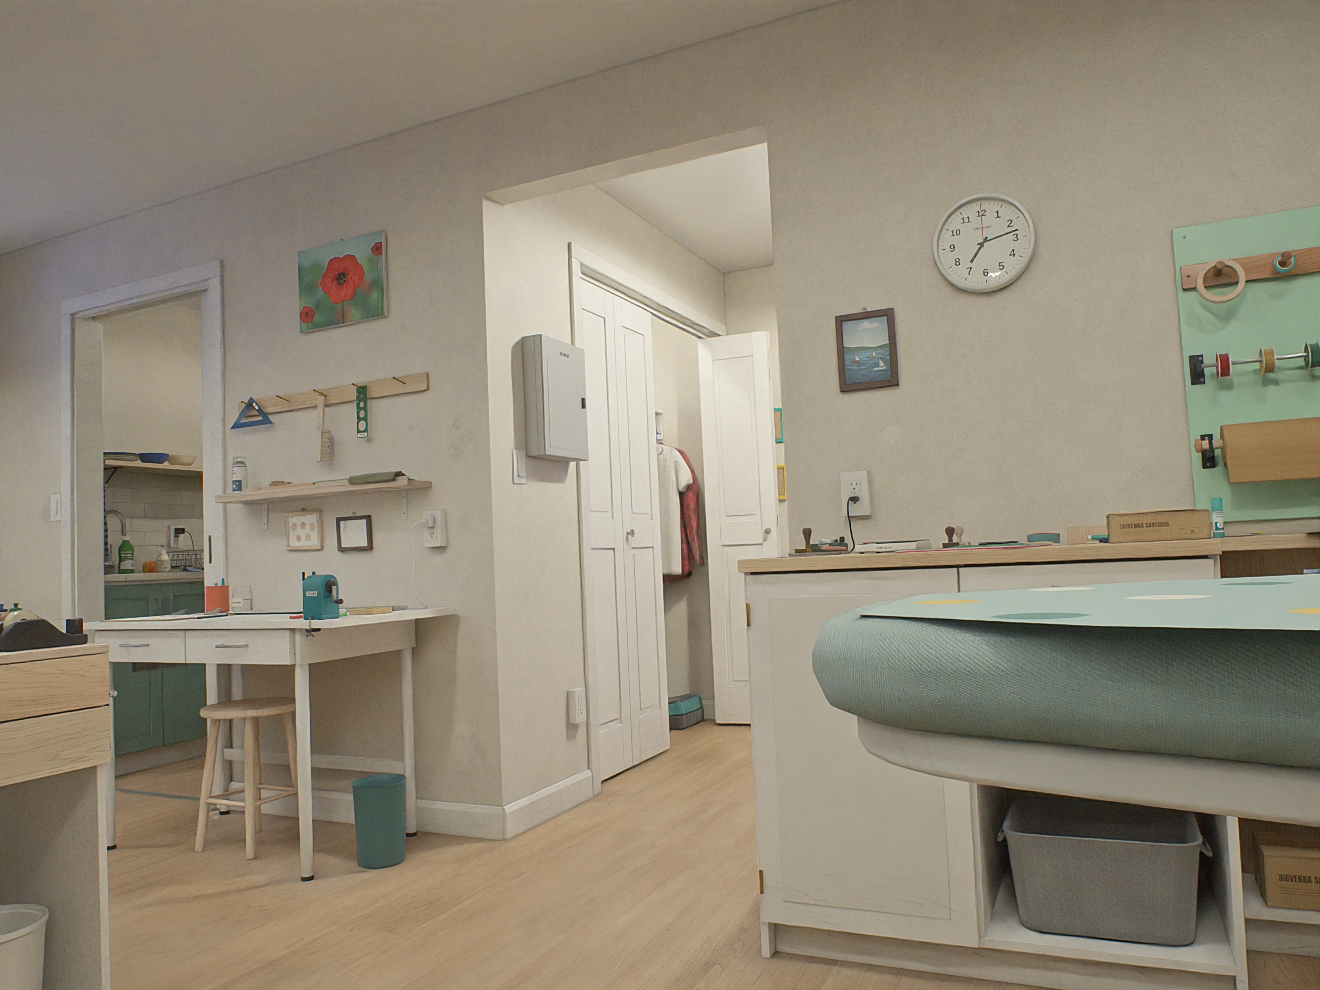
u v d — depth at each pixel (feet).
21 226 13.027
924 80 8.245
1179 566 5.576
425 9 8.428
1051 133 7.778
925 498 8.112
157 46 8.775
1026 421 7.784
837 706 0.650
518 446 10.570
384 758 10.539
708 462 16.090
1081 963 5.886
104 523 13.816
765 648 6.664
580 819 10.446
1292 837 6.556
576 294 11.892
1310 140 6.980
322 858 9.386
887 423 8.277
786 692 6.581
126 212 12.745
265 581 11.429
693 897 7.892
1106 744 0.504
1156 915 5.736
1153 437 7.373
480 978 6.499
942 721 0.564
